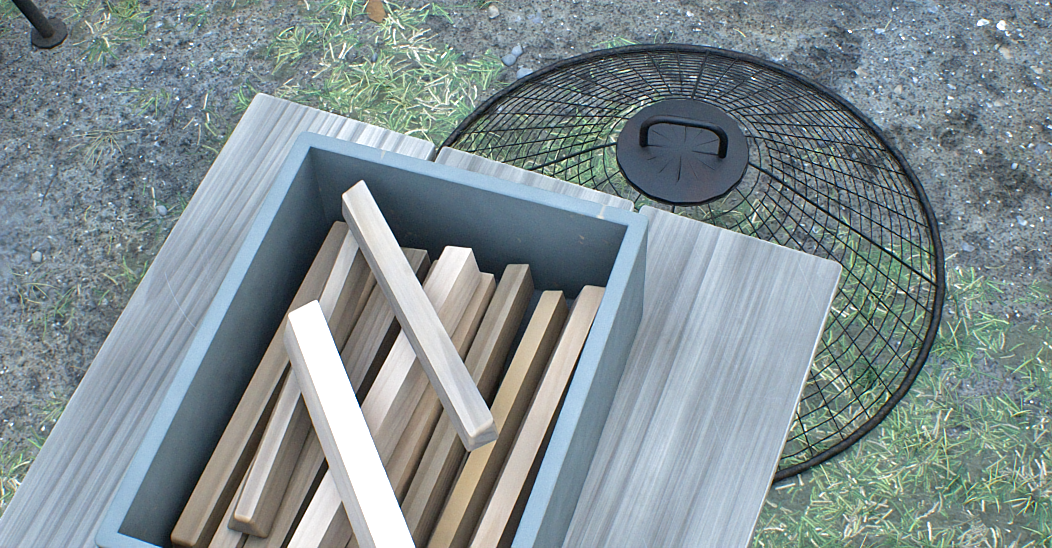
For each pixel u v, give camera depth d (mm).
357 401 794
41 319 1943
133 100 2136
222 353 784
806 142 2047
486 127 2082
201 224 917
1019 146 2030
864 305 1905
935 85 2093
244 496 742
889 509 1753
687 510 803
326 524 726
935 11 2168
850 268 1935
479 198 818
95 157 2083
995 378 1840
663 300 874
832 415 1790
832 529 1743
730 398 838
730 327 863
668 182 1769
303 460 774
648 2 2195
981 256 1937
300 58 2164
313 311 774
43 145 2099
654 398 840
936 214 1975
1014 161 2017
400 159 822
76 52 2191
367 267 828
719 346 857
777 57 2130
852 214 1980
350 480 718
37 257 1988
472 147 2059
